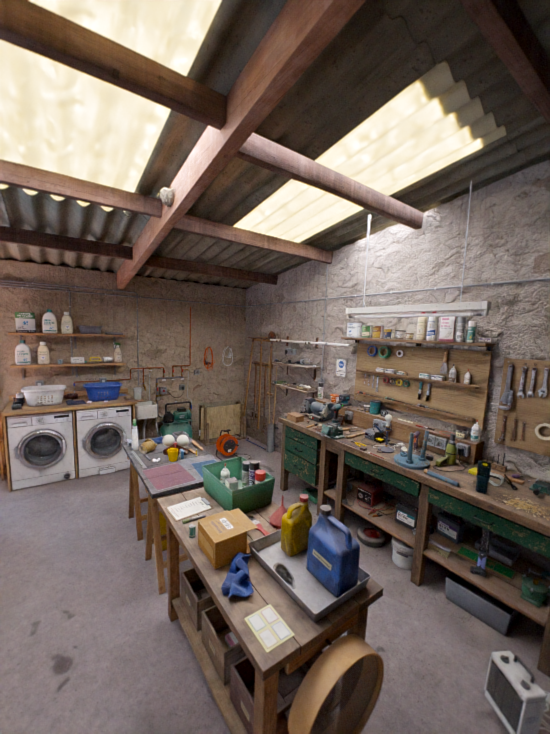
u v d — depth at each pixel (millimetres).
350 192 2262
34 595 2076
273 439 4824
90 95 1525
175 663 1690
